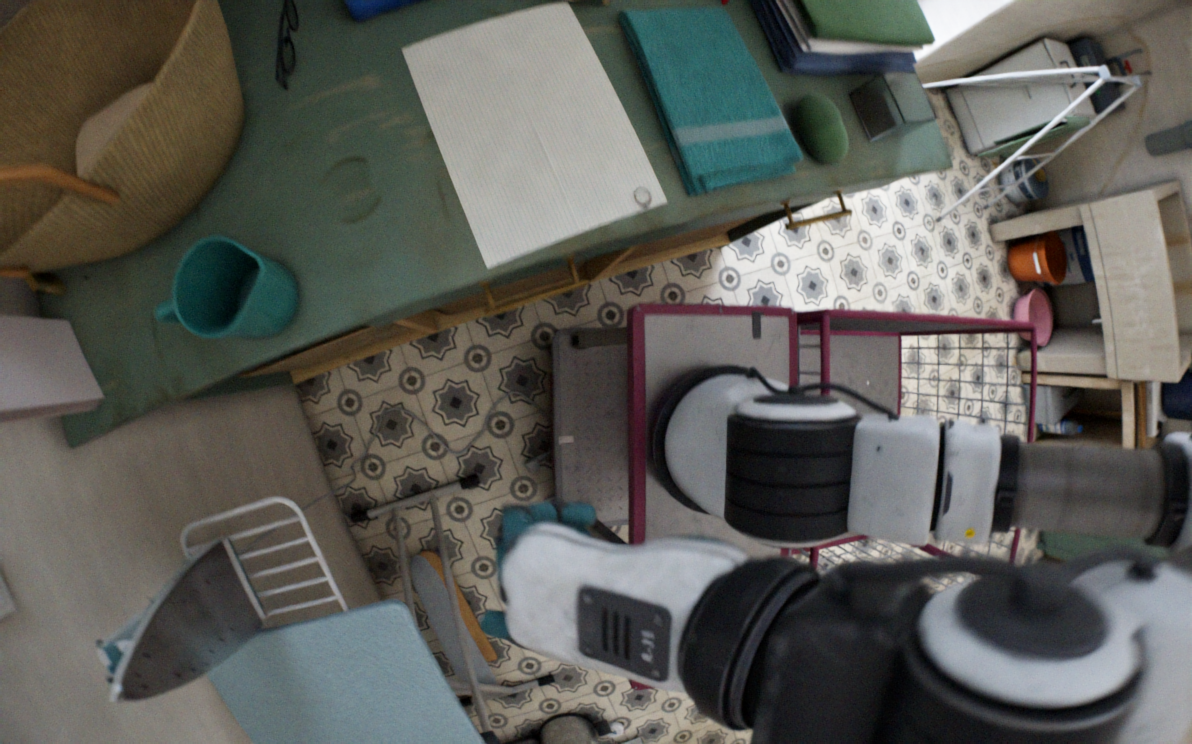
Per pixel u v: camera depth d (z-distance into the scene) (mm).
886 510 321
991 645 75
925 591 118
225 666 482
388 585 1365
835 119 500
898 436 316
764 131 517
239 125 419
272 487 986
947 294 1644
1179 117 804
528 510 252
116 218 309
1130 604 70
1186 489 155
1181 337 1047
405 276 486
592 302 1425
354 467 1338
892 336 1012
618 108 511
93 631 356
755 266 1499
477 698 950
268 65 443
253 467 931
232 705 483
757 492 369
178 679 291
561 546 193
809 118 508
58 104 307
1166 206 993
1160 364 968
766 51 537
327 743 507
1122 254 1036
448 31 476
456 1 475
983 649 76
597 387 1282
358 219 475
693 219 532
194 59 265
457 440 1383
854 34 460
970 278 1667
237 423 919
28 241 224
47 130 315
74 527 391
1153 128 940
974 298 1674
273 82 446
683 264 1462
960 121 1620
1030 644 68
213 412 834
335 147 465
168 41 343
